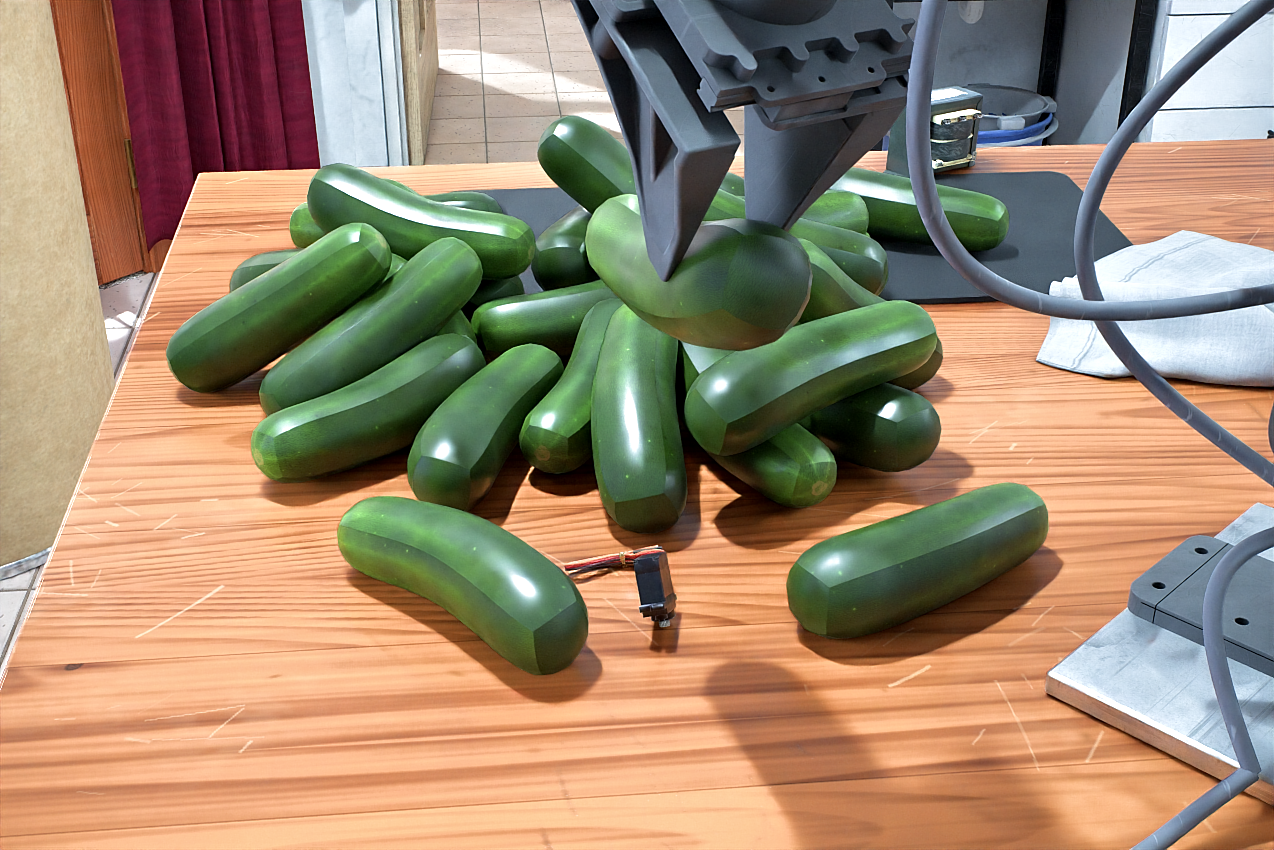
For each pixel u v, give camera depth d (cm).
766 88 49.8
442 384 89.0
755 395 79.6
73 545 81.4
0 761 67.1
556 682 71.8
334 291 91.5
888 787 65.9
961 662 73.2
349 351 90.1
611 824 64.0
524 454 85.9
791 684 71.7
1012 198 122.6
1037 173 127.4
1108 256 112.5
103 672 72.4
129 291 333.2
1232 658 71.2
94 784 65.9
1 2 215.3
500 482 86.9
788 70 50.5
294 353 90.1
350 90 369.2
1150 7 322.9
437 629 75.3
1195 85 327.2
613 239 63.4
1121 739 68.5
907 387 95.1
